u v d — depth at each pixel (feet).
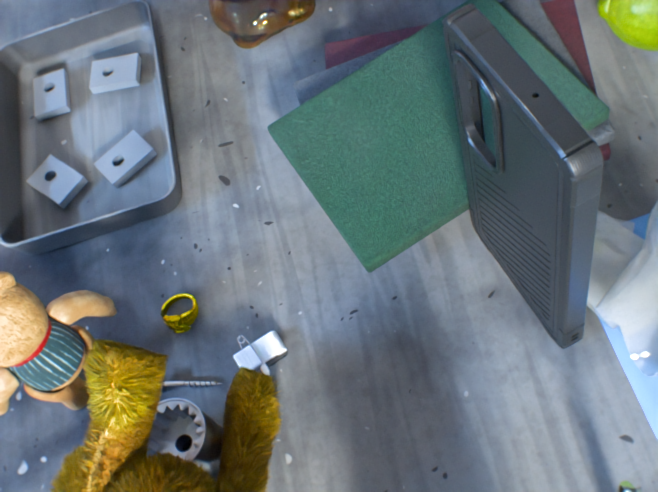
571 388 1.293
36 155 1.749
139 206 1.536
